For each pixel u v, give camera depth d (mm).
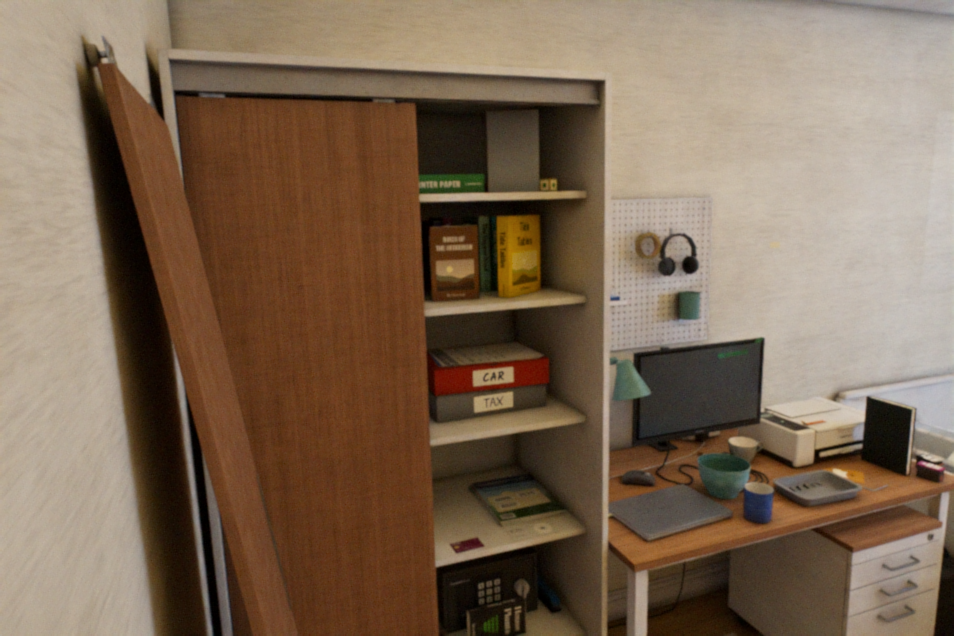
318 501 1472
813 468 2216
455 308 1572
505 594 1936
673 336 2445
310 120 1335
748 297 2570
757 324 2609
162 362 1040
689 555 1719
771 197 2530
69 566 484
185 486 1180
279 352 1388
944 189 2868
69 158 590
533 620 1935
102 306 665
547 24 2091
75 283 571
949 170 2860
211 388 837
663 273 2310
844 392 2805
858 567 1987
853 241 2723
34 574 413
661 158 2324
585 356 1731
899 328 2909
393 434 1511
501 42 2047
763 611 2355
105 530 596
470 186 1638
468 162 2038
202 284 1054
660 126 2302
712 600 2675
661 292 2393
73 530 501
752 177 2482
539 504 1932
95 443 589
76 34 661
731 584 2509
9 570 375
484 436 1657
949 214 2906
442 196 1516
